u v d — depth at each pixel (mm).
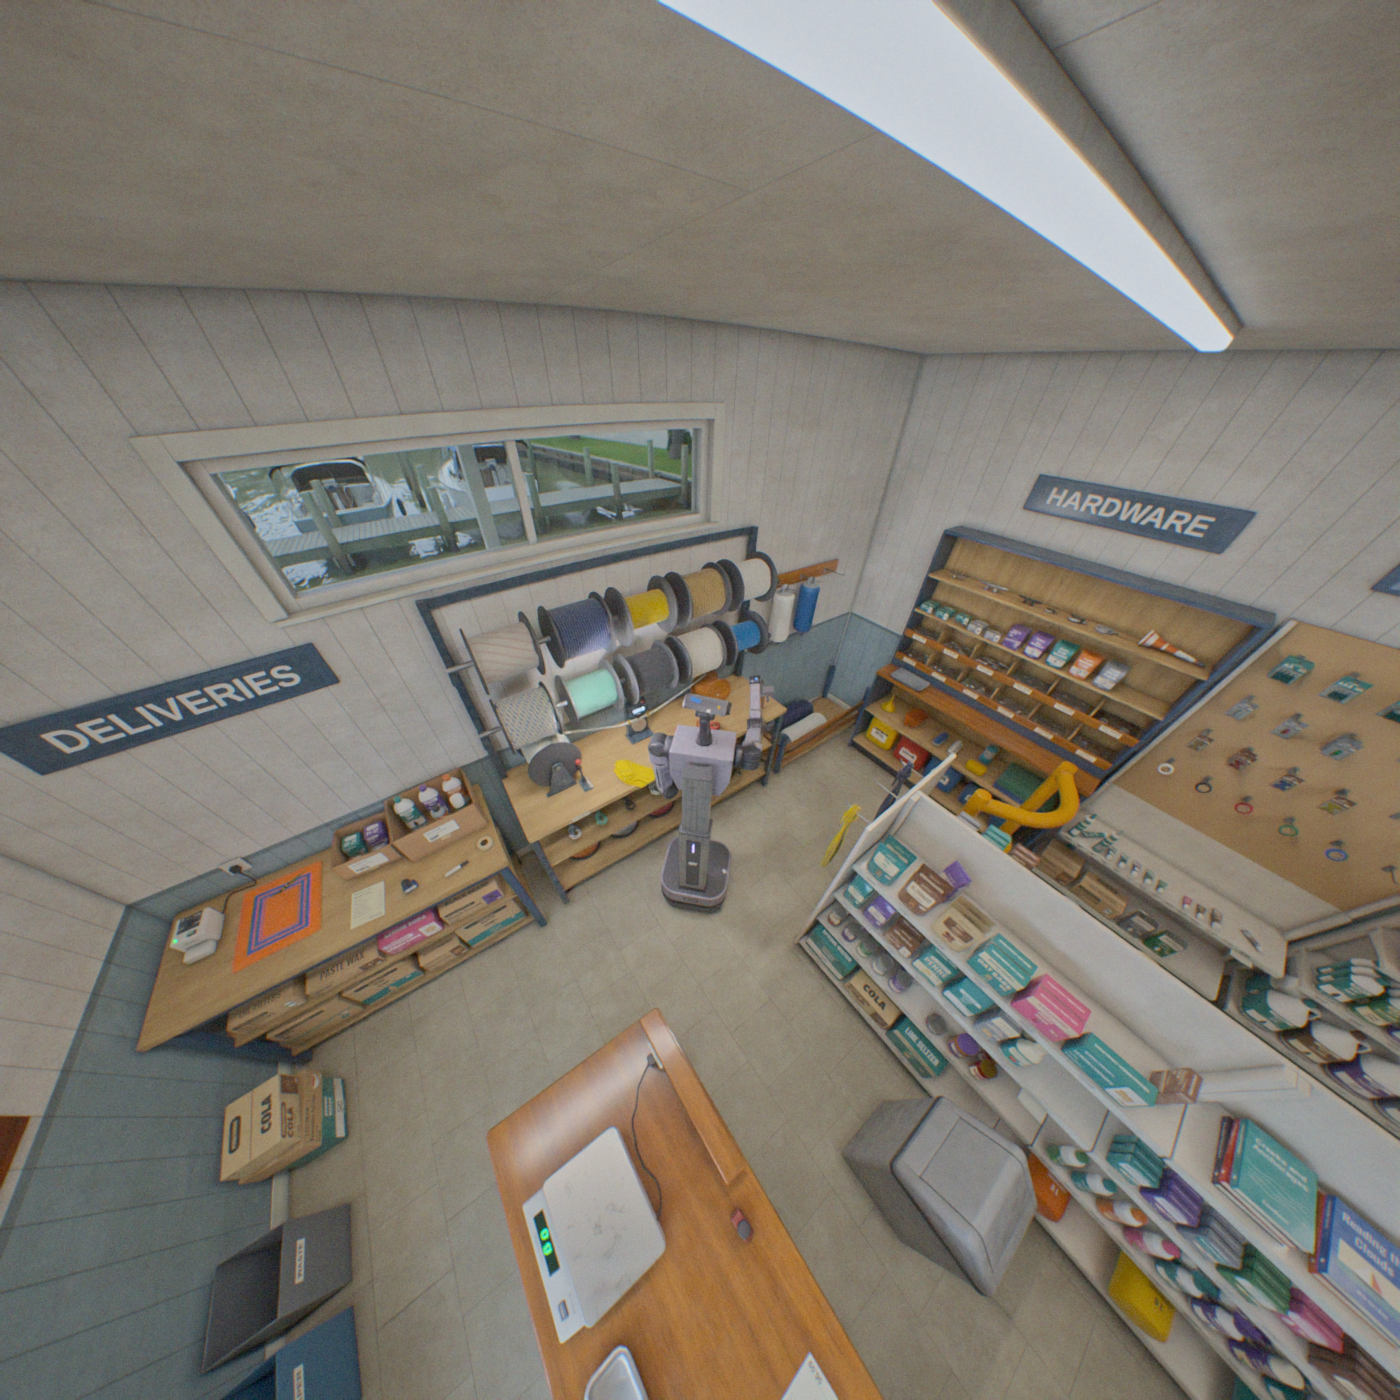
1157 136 372
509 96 353
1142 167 423
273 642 1317
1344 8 234
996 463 2211
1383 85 286
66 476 868
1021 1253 1414
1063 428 1909
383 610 1473
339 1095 1751
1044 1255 1407
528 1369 1229
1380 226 487
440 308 1089
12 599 917
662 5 267
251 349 932
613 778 2267
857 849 1528
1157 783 2128
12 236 535
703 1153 1090
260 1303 1215
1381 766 1454
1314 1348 833
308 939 1560
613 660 2169
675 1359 814
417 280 905
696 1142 1108
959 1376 1207
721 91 350
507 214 597
